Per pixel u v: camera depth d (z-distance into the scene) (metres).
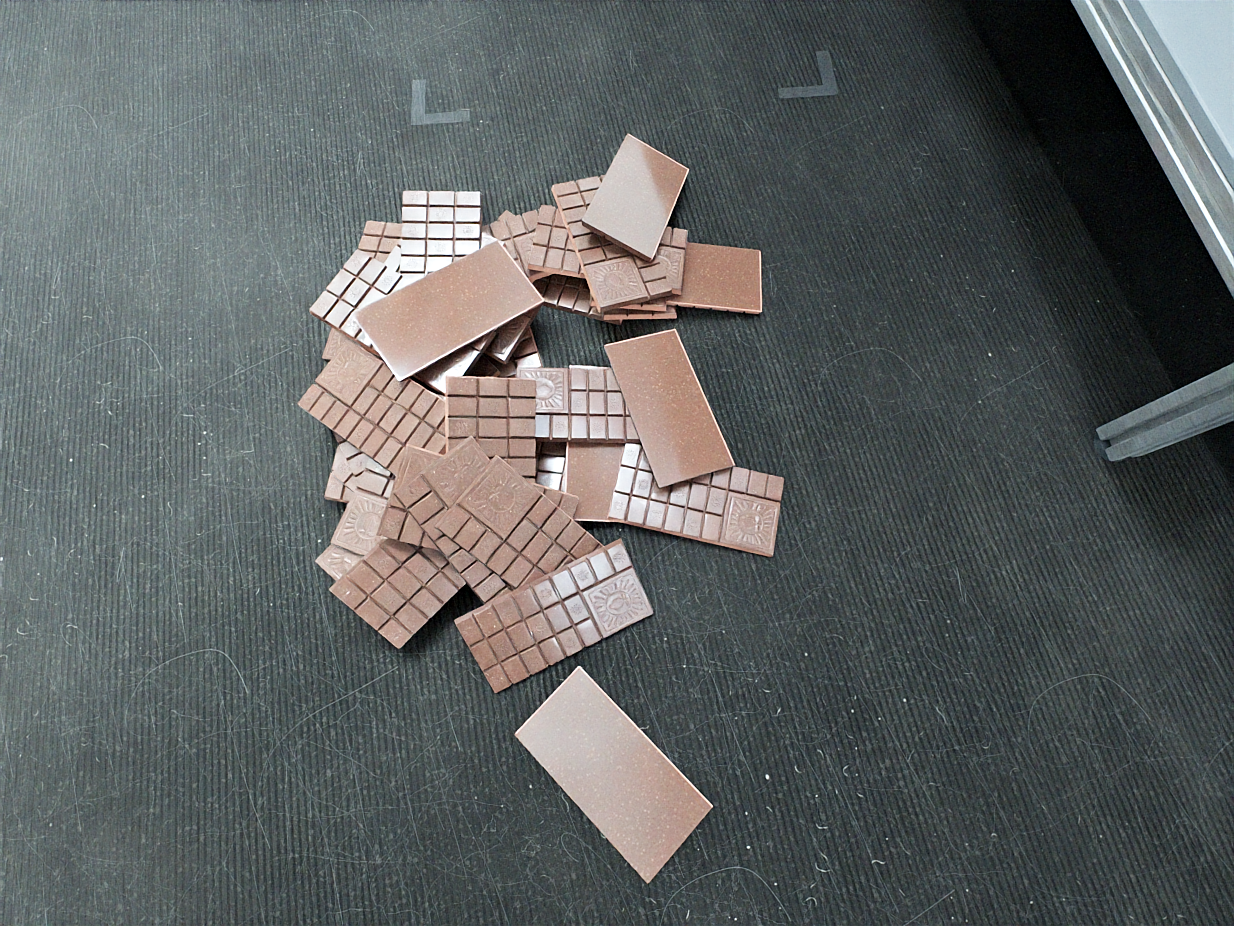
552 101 0.736
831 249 0.668
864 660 0.543
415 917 0.493
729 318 0.646
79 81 0.760
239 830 0.513
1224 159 0.437
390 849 0.507
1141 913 0.484
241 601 0.569
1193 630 0.545
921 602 0.557
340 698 0.542
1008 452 0.597
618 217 0.614
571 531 0.541
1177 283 0.647
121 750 0.533
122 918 0.496
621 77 0.745
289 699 0.543
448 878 0.500
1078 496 0.583
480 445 0.526
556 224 0.631
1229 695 0.529
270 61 0.764
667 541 0.578
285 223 0.692
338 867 0.504
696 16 0.772
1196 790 0.508
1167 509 0.577
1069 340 0.630
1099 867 0.494
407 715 0.537
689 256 0.651
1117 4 0.495
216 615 0.566
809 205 0.685
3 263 0.684
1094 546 0.569
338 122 0.733
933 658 0.543
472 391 0.520
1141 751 0.518
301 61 0.763
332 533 0.586
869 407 0.613
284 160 0.718
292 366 0.639
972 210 0.679
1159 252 0.659
